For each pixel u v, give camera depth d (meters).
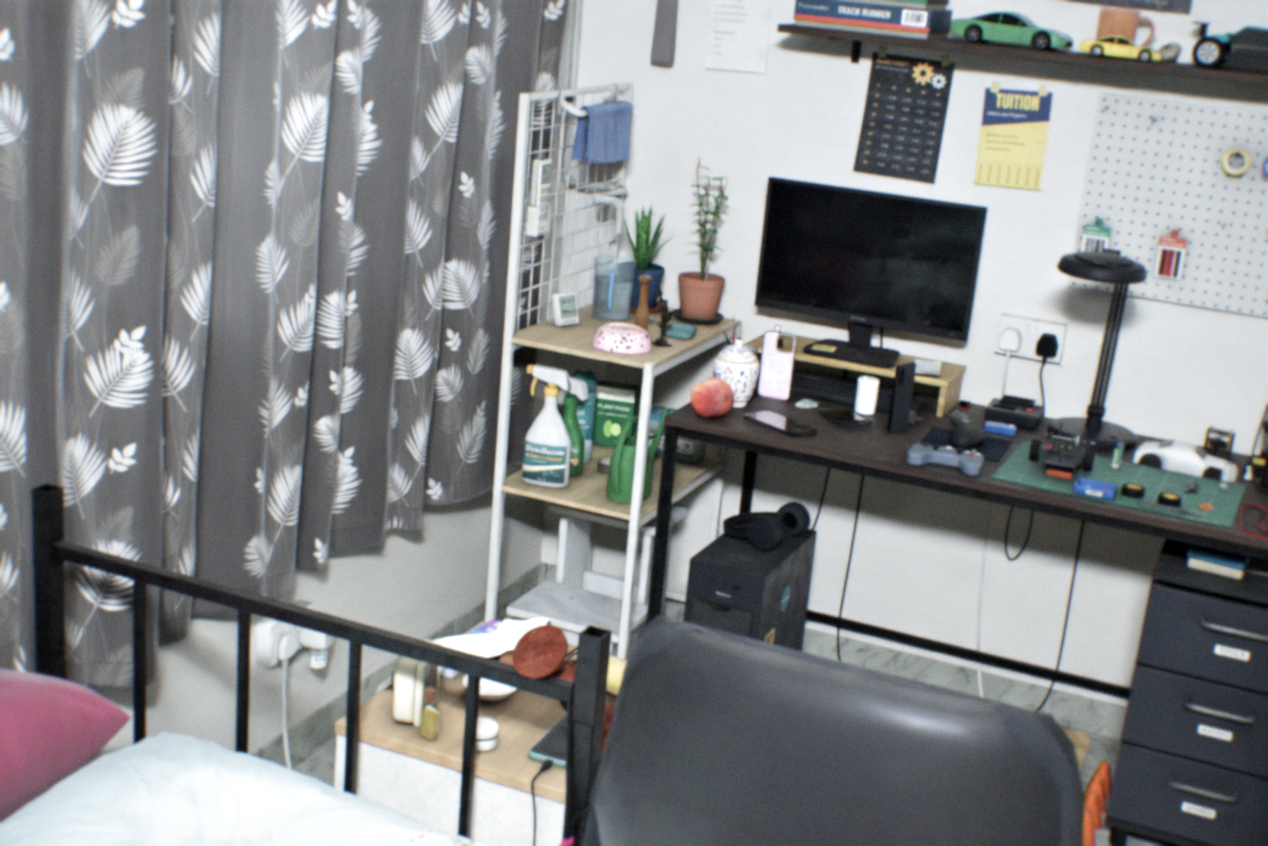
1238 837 3.201
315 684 3.408
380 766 2.332
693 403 3.414
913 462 3.231
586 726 2.074
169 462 2.720
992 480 3.187
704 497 4.116
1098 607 3.771
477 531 3.969
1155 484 3.246
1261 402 3.520
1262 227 3.417
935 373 3.626
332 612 3.414
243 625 2.278
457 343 3.511
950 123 3.650
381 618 3.613
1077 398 3.678
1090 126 3.530
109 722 2.276
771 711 1.177
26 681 2.211
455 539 3.869
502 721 2.385
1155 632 3.173
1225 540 3.010
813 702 1.165
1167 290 3.524
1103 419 3.666
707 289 3.801
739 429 3.374
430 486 3.597
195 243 2.626
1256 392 3.519
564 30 3.633
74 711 2.227
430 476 3.588
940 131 3.660
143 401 2.528
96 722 2.255
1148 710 3.215
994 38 3.413
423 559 3.741
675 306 4.026
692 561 3.619
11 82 2.177
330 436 3.121
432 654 2.152
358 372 3.201
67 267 2.360
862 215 3.640
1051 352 3.619
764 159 3.845
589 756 2.083
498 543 3.690
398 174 3.136
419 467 3.422
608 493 3.612
